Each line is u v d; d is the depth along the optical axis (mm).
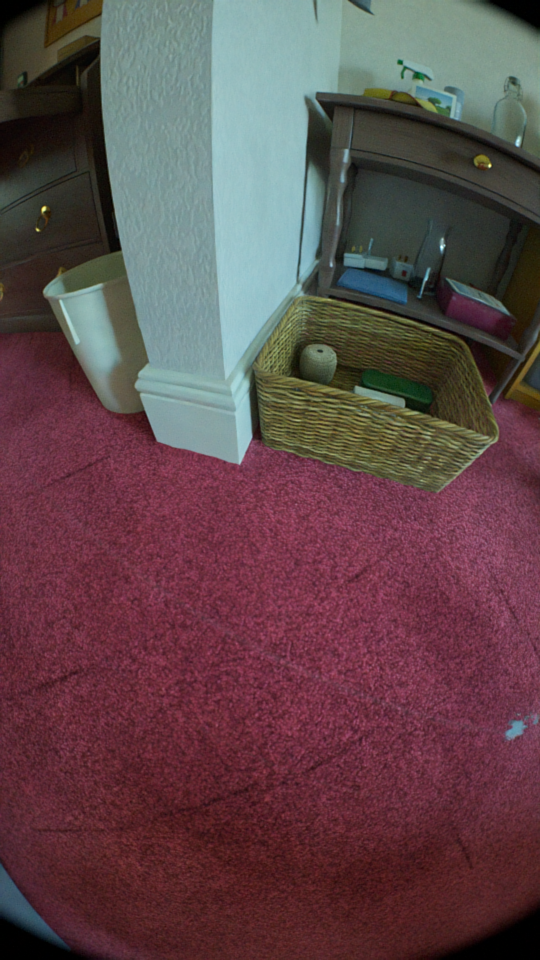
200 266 250
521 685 262
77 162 325
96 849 115
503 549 402
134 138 136
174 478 473
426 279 530
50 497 441
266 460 498
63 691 267
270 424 453
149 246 239
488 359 760
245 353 410
